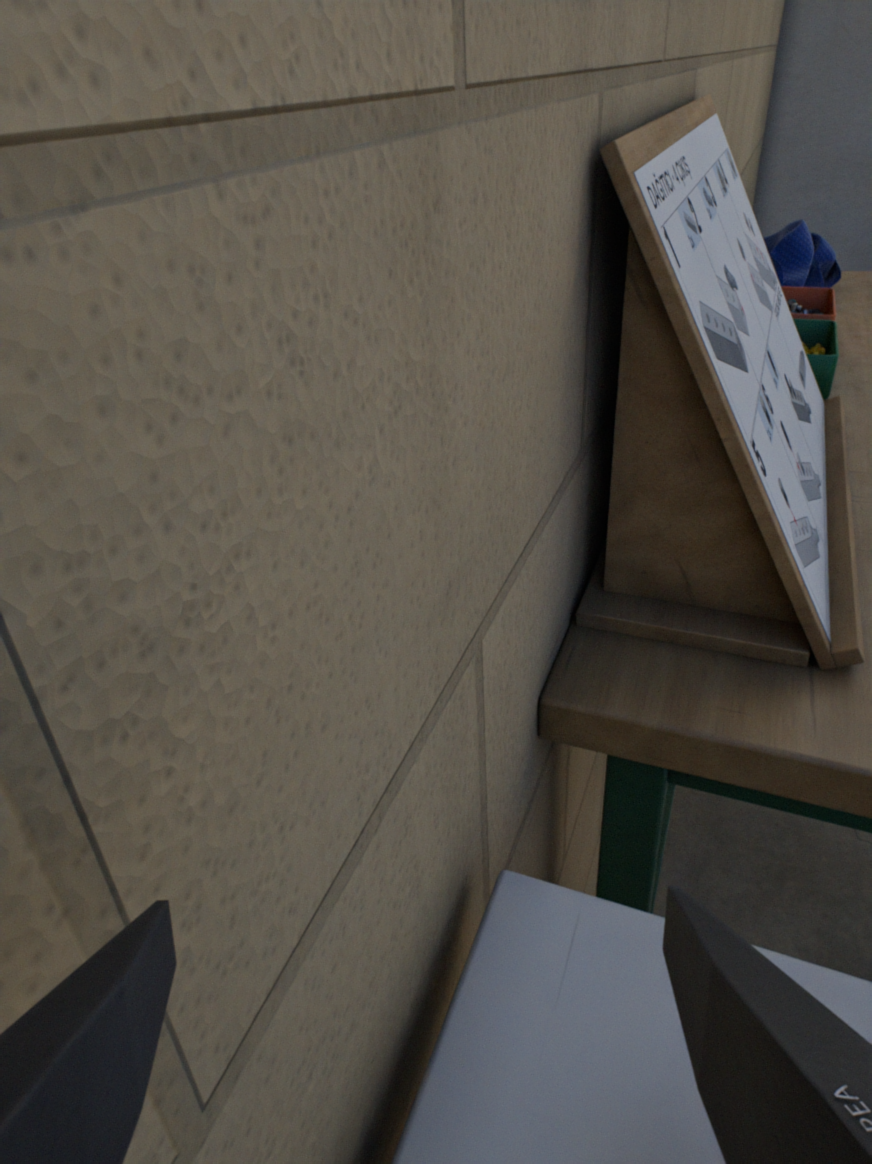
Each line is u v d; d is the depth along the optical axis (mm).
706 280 480
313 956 233
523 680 441
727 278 543
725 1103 86
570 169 365
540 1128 291
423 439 250
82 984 84
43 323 113
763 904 1324
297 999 227
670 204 452
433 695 299
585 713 476
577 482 498
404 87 202
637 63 468
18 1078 72
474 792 378
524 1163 282
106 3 115
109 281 122
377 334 209
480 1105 298
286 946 215
